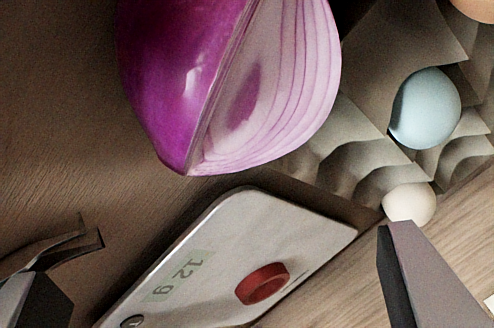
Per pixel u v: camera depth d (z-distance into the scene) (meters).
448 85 0.220
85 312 0.301
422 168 0.313
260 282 0.356
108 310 0.288
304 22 0.126
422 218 0.351
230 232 0.275
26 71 0.140
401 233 0.077
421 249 0.074
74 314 0.295
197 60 0.106
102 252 0.250
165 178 0.223
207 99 0.118
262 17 0.123
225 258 0.305
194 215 0.268
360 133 0.222
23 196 0.183
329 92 0.143
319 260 0.431
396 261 0.074
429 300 0.066
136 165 0.204
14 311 0.078
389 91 0.214
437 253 0.073
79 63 0.147
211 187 0.252
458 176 0.418
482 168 0.429
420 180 0.324
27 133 0.159
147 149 0.198
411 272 0.070
